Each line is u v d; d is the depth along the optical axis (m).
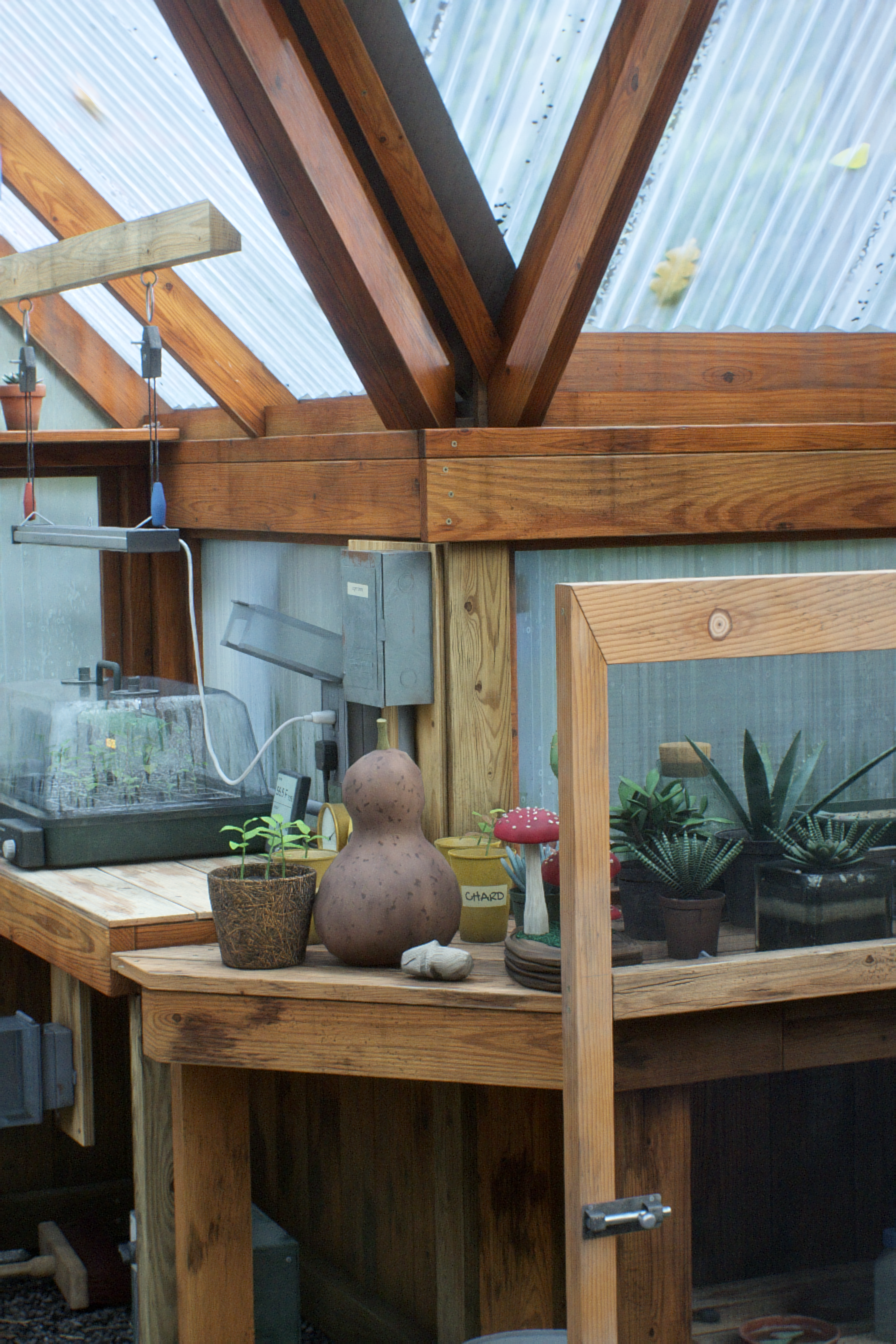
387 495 3.718
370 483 3.771
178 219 3.551
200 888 3.629
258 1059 3.212
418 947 3.170
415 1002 3.129
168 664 4.671
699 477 3.660
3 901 3.849
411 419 3.540
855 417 3.798
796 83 3.470
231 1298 3.400
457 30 3.213
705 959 3.047
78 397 4.685
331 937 3.223
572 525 3.586
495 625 3.578
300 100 3.117
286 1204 4.481
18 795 3.950
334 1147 4.269
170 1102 3.447
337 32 3.109
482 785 3.585
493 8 3.223
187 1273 3.374
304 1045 3.189
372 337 3.397
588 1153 2.971
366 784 3.216
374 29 3.172
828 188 3.615
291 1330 3.615
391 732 3.716
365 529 3.795
